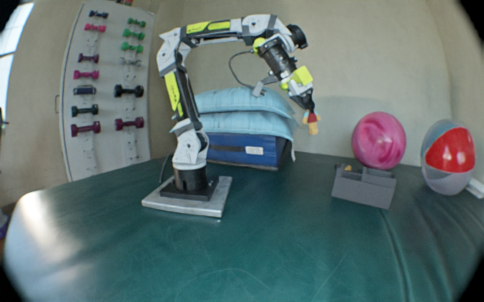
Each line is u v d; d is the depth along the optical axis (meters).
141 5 1.376
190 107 0.394
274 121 0.546
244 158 0.682
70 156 0.573
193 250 0.236
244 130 0.579
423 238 0.147
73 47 0.439
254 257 0.226
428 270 0.076
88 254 0.157
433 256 0.090
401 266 0.124
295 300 0.139
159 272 0.177
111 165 0.831
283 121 0.554
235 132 0.609
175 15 1.602
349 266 0.173
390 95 0.817
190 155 0.387
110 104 0.775
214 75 1.599
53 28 0.475
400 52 0.663
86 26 0.429
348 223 0.283
